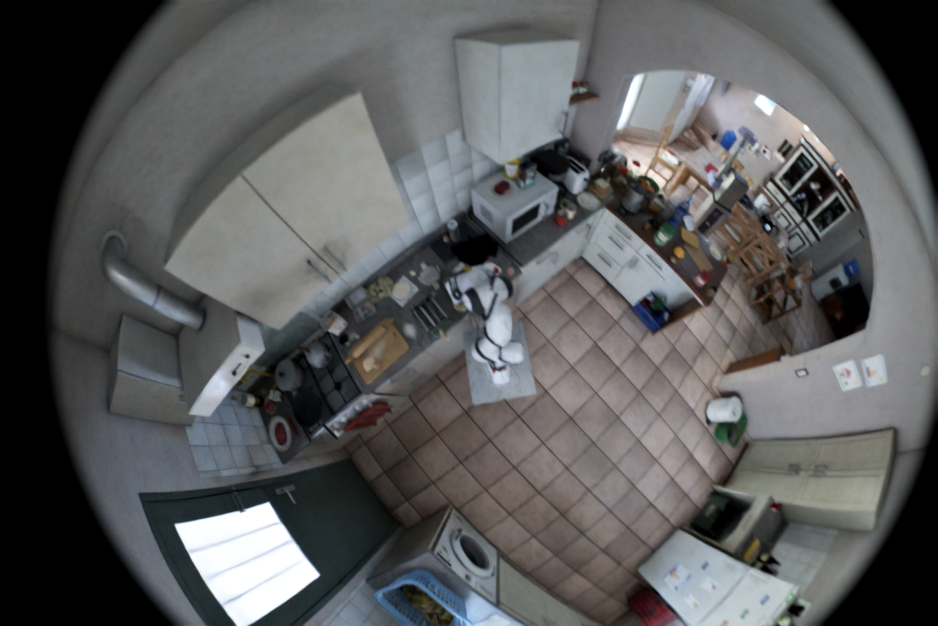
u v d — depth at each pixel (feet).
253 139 1.497
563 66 2.625
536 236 5.603
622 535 5.425
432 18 1.809
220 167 1.407
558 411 7.053
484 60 2.277
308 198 2.014
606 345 7.738
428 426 6.916
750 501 3.869
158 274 1.334
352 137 1.878
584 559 5.191
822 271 7.529
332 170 1.997
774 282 7.030
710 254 5.518
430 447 6.689
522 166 4.578
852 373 1.715
